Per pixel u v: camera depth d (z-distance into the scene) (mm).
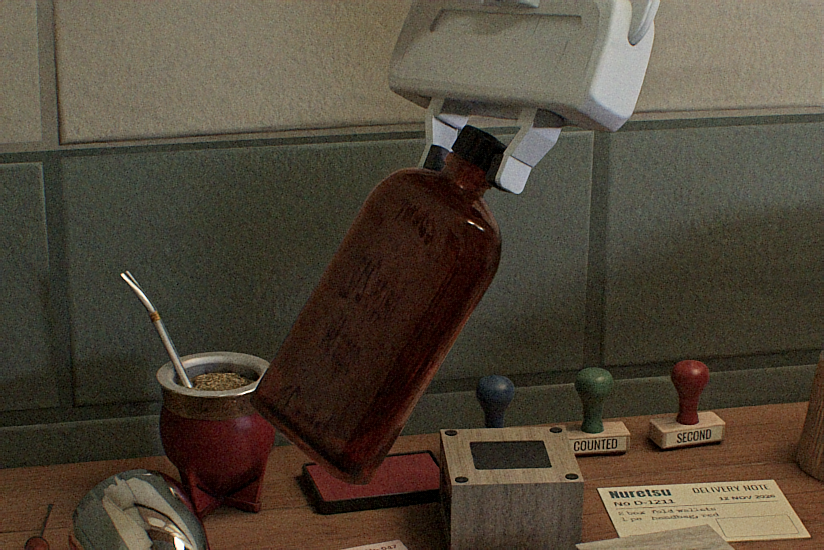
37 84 1519
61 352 1603
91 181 1557
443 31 1203
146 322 1610
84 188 1558
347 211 1620
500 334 1695
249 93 1563
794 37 1664
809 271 1748
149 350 1619
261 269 1619
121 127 1546
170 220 1585
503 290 1681
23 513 1541
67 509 1550
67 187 1554
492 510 1467
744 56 1658
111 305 1597
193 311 1617
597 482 1619
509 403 1630
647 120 1659
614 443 1663
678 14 1630
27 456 1626
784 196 1716
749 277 1735
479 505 1464
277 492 1589
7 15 1493
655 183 1680
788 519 1557
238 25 1540
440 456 1552
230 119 1566
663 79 1648
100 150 1551
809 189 1719
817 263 1747
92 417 1629
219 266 1609
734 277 1731
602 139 1655
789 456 1674
